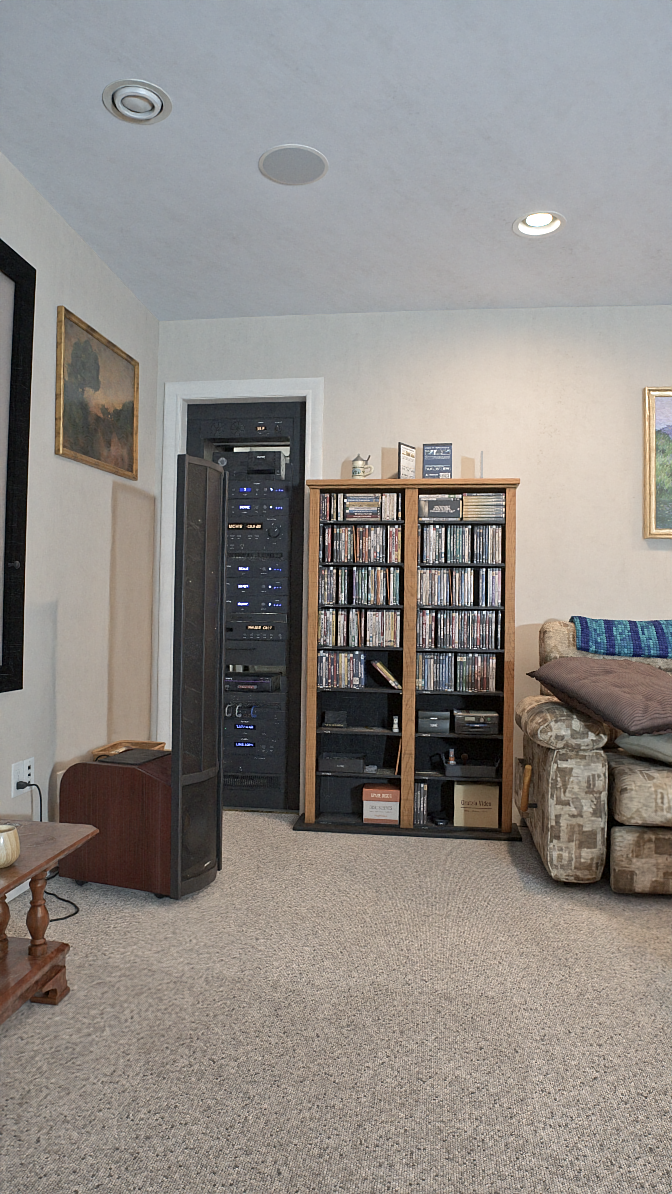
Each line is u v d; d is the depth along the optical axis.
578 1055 1.638
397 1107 1.456
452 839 3.301
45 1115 1.401
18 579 2.486
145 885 2.514
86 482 3.062
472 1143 1.350
